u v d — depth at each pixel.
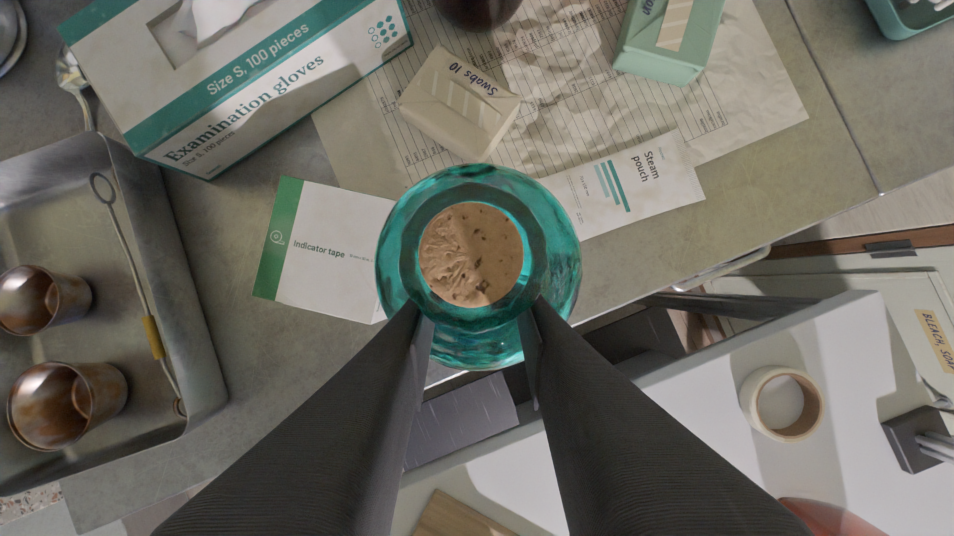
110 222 0.324
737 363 0.414
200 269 0.321
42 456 0.301
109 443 0.315
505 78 0.319
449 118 0.288
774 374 0.393
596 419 0.050
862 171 0.308
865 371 0.409
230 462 0.313
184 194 0.324
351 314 0.254
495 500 0.415
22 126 0.331
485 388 0.932
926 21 0.309
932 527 0.400
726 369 0.414
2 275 0.288
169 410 0.315
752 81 0.313
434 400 0.935
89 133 0.279
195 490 1.171
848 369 0.410
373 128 0.321
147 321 0.307
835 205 0.307
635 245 0.311
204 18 0.251
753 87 0.313
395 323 0.079
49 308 0.318
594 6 0.320
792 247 0.702
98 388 0.285
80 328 0.320
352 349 0.314
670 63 0.286
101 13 0.261
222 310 0.319
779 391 0.411
